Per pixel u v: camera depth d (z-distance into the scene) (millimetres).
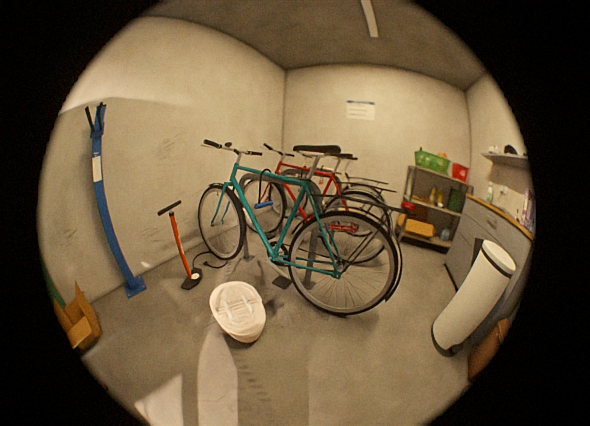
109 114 391
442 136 1169
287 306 931
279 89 2020
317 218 791
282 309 906
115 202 683
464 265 723
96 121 269
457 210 1155
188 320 711
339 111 1870
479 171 778
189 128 1119
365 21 455
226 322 628
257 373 491
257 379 458
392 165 1757
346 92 1695
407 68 988
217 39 794
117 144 574
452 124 981
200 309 815
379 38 656
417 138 1420
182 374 369
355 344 633
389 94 1385
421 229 1448
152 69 502
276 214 2487
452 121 960
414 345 498
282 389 414
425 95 1066
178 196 1232
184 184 1260
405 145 1558
